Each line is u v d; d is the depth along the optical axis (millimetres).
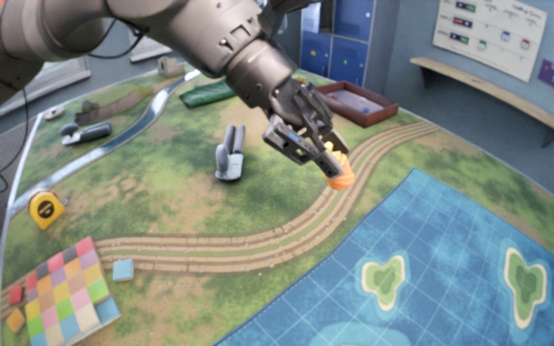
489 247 348
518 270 300
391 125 702
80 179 478
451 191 467
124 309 270
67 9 159
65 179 475
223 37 210
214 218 414
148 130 655
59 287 255
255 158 552
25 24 169
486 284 292
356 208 438
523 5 953
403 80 2077
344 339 257
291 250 368
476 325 244
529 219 393
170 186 473
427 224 401
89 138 608
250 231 395
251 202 446
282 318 279
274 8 198
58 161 534
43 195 342
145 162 534
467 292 288
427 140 643
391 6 1667
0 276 245
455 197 453
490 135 1605
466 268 322
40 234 341
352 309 289
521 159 1431
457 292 291
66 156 553
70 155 557
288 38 2579
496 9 1134
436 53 1711
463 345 226
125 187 465
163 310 279
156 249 355
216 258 352
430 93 1917
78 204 416
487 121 1586
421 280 315
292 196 461
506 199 449
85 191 448
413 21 1730
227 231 393
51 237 341
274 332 265
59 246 330
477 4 1229
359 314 283
